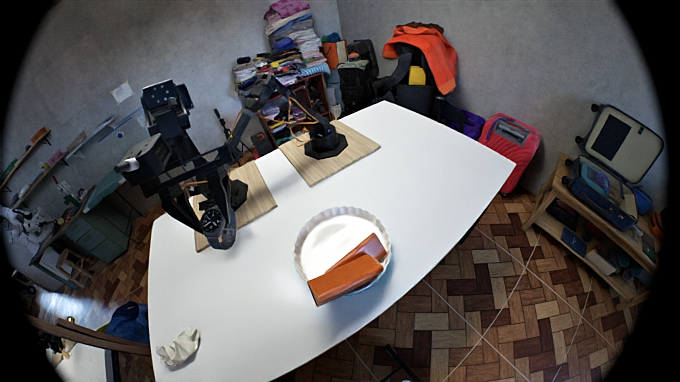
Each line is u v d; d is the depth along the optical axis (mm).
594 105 558
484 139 1217
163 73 1427
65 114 884
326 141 829
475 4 913
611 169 543
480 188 611
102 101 1130
